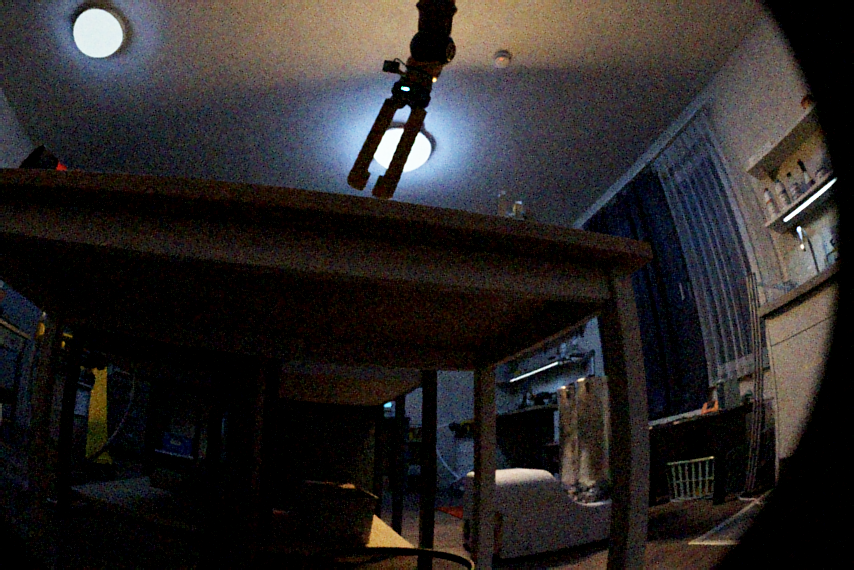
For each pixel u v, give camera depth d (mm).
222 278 609
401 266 469
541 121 2708
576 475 1476
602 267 526
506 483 1284
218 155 3167
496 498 1247
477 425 880
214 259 432
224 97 2597
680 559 705
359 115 2779
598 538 1139
